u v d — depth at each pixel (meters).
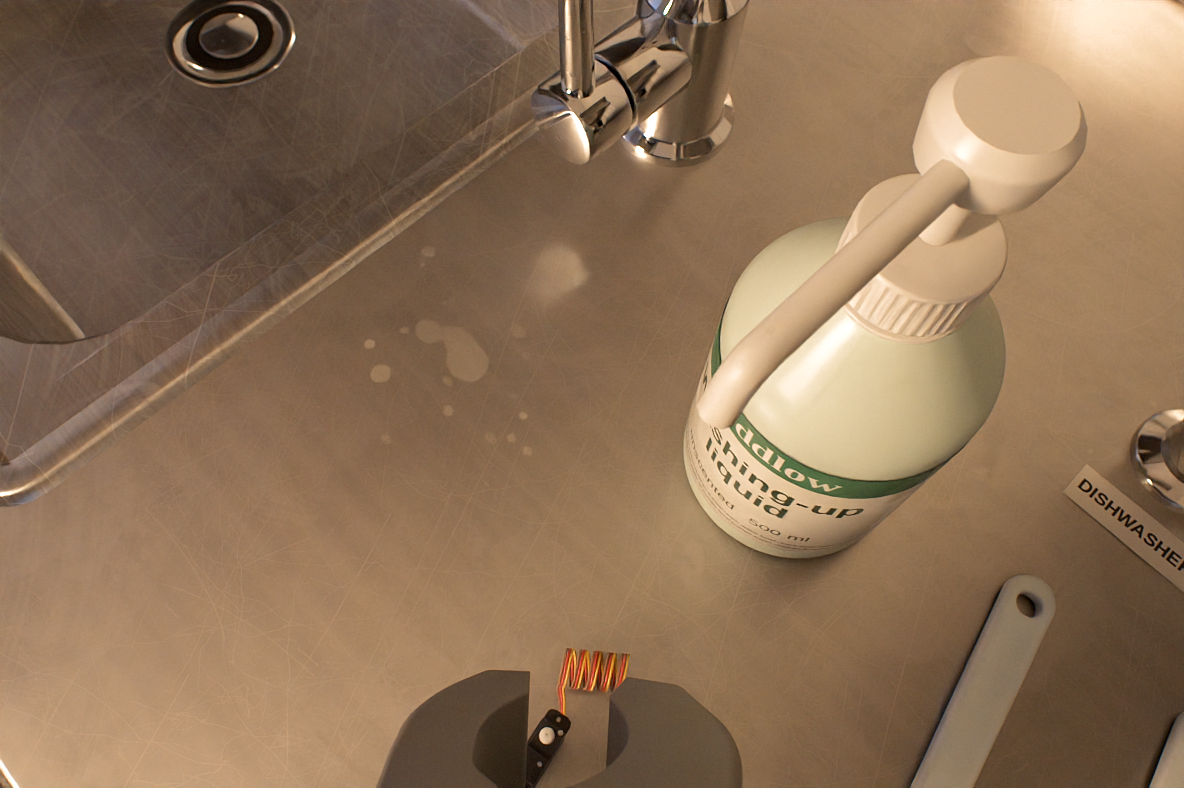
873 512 0.287
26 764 0.306
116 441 0.352
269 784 0.305
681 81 0.363
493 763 0.219
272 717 0.314
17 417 0.353
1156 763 0.314
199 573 0.333
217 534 0.339
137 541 0.337
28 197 0.617
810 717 0.317
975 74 0.182
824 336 0.239
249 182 0.625
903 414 0.240
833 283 0.168
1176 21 0.452
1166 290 0.390
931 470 0.260
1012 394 0.369
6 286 0.501
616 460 0.354
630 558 0.338
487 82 0.424
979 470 0.355
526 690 0.235
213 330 0.368
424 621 0.328
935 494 0.351
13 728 0.310
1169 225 0.403
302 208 0.394
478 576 0.335
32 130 0.639
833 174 0.410
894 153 0.416
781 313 0.166
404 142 0.410
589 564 0.337
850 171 0.411
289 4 0.691
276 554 0.336
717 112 0.398
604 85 0.344
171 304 0.374
